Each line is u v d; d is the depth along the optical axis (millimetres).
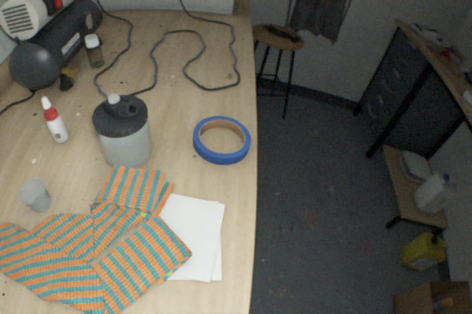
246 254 379
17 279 351
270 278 1270
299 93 1841
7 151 468
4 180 438
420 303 962
